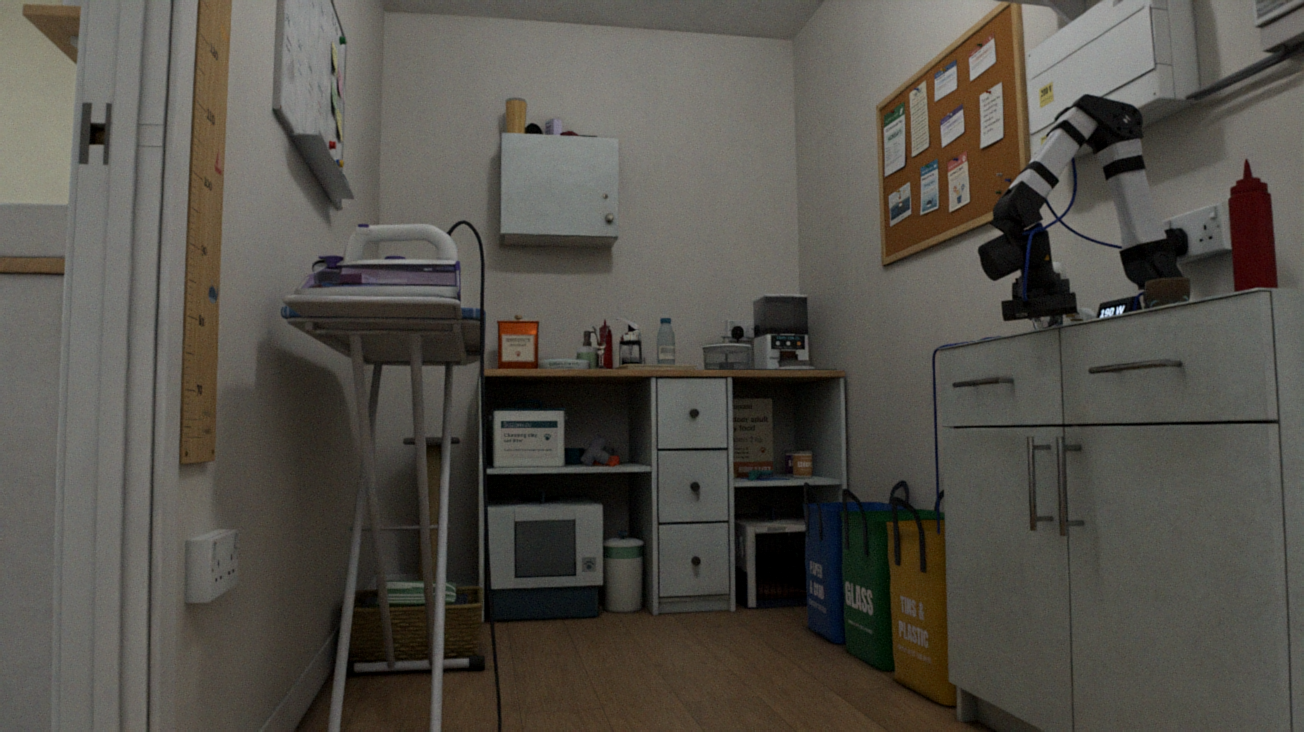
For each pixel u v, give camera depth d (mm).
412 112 3544
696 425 3144
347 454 2697
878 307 3026
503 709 2021
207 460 1264
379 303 1449
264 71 1621
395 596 2573
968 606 1834
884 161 2955
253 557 1570
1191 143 1663
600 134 3679
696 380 3157
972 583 1821
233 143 1426
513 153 3393
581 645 2636
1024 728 1729
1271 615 1109
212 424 1288
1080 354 1492
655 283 3672
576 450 3401
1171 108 1672
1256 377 1139
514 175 3387
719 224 3743
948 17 2561
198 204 1215
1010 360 1696
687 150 3743
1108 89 1749
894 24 2903
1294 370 1134
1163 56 1626
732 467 3156
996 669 1728
